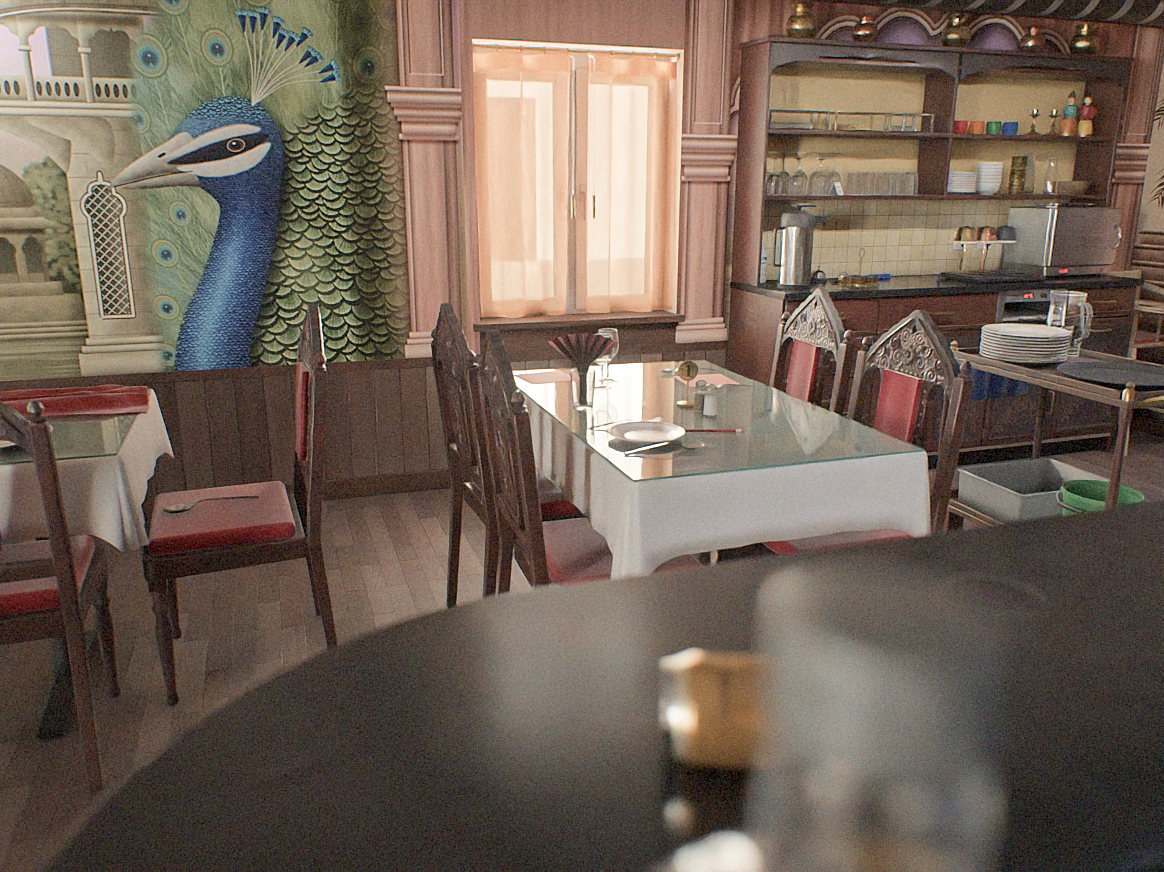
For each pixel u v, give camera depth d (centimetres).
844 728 13.2
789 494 208.8
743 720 43.7
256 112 359.7
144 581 324.2
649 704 51.6
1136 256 518.9
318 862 39.6
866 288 413.9
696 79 413.6
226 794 44.0
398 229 388.0
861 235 456.9
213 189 361.6
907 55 415.3
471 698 52.2
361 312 391.6
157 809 42.9
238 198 365.3
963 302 427.5
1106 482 292.4
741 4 411.7
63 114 339.3
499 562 250.7
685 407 258.6
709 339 448.1
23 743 231.0
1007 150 472.3
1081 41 452.2
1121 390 268.4
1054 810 43.1
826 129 415.5
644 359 439.4
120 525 215.1
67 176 344.6
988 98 460.9
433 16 371.8
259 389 385.9
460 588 319.6
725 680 44.5
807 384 299.0
